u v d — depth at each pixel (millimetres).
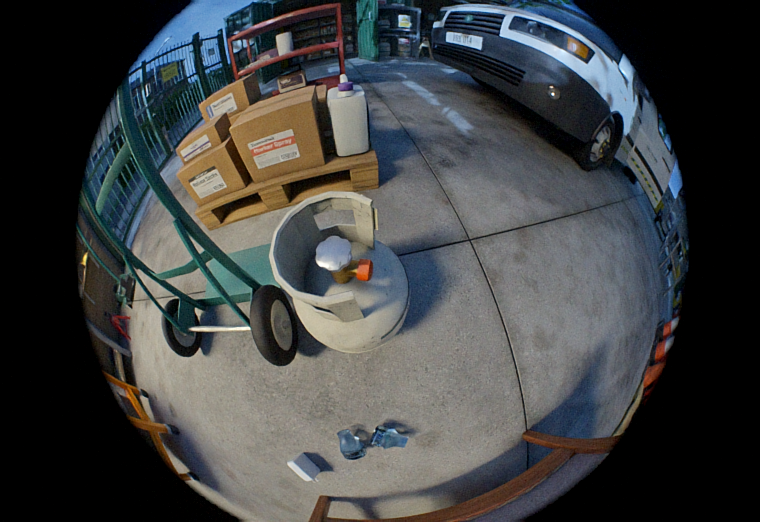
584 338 422
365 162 665
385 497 213
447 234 669
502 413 357
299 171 653
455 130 1064
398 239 660
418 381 440
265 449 285
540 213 729
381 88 1529
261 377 425
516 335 482
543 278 571
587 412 221
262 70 2136
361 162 665
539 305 522
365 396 420
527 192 796
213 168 503
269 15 1341
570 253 619
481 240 656
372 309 318
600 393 241
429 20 3305
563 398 321
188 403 290
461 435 339
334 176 825
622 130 442
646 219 870
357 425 374
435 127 1070
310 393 417
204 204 605
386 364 467
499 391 398
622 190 1055
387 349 488
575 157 1004
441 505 161
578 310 487
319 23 3006
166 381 298
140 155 81
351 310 255
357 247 371
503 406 369
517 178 847
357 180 724
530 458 210
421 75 1953
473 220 700
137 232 742
